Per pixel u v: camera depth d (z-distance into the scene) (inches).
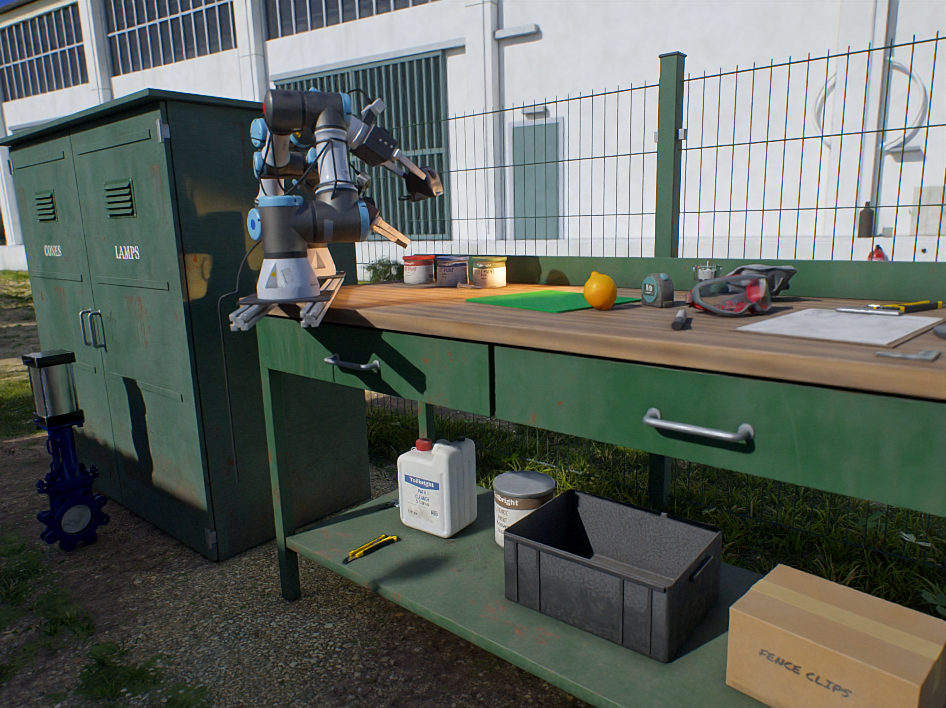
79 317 95.09
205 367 79.75
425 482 71.80
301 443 91.61
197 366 78.99
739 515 87.08
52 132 94.58
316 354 62.08
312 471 93.57
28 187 104.50
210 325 79.65
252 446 85.82
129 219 82.40
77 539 88.66
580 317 48.43
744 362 35.49
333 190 53.96
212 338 80.02
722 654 51.82
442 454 69.71
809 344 36.26
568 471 104.45
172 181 74.43
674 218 85.63
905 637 43.37
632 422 41.23
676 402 39.06
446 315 51.39
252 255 82.83
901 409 31.55
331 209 54.04
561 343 43.04
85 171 88.77
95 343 93.91
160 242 77.95
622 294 62.07
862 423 32.75
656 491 93.45
